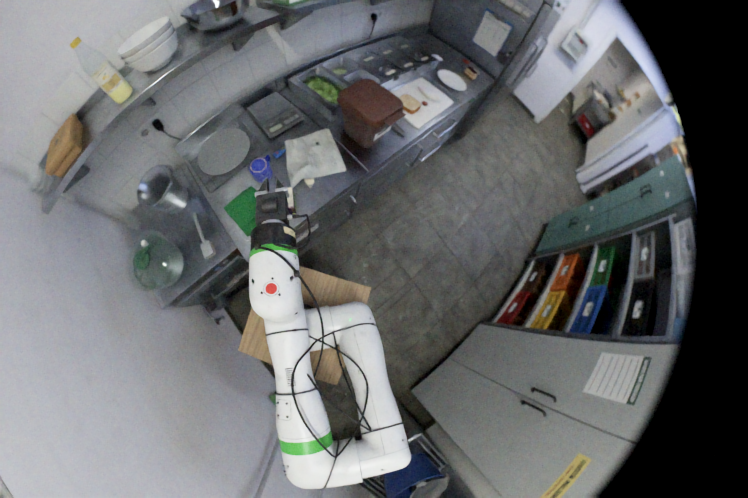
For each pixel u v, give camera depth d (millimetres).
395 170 1289
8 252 283
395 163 1140
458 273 1549
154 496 222
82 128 477
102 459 210
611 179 827
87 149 445
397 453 288
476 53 935
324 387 1477
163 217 1002
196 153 1007
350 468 281
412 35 1087
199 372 876
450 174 1748
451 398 915
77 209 724
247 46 740
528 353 677
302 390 401
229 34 469
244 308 1693
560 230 1109
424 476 560
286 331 460
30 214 424
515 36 559
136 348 646
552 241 1156
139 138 780
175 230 976
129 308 754
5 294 228
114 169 800
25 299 297
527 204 1568
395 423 351
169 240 968
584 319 464
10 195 334
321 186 886
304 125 968
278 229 444
